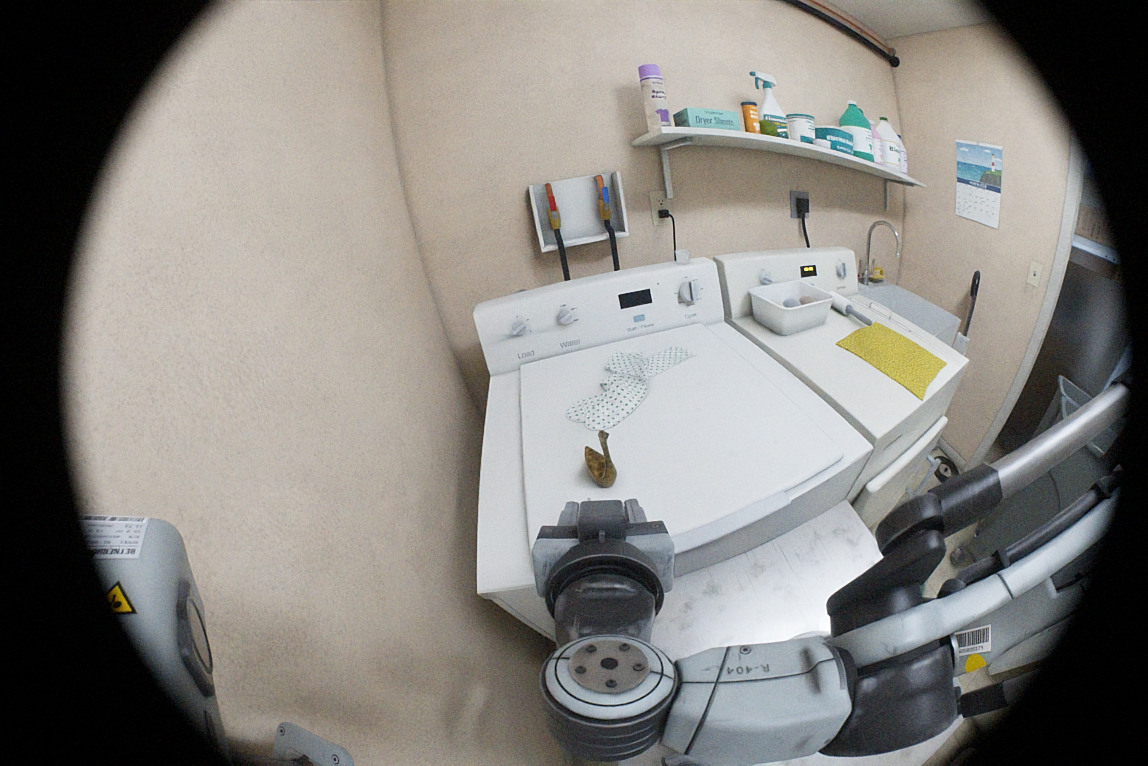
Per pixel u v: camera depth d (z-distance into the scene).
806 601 0.280
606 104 0.715
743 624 0.285
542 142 0.749
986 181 0.420
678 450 0.488
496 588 0.344
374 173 0.531
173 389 0.088
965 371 0.890
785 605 0.287
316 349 0.337
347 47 0.267
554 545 0.156
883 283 1.179
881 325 0.726
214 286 0.142
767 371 0.651
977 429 0.806
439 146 0.682
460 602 0.523
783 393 0.552
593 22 0.538
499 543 0.407
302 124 0.236
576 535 0.170
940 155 0.623
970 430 0.861
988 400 0.726
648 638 0.096
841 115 0.765
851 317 0.802
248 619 0.089
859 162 0.681
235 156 0.126
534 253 0.921
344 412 0.383
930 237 0.939
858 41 0.507
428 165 0.703
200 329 0.125
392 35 0.406
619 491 0.441
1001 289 0.550
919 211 0.946
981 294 0.692
